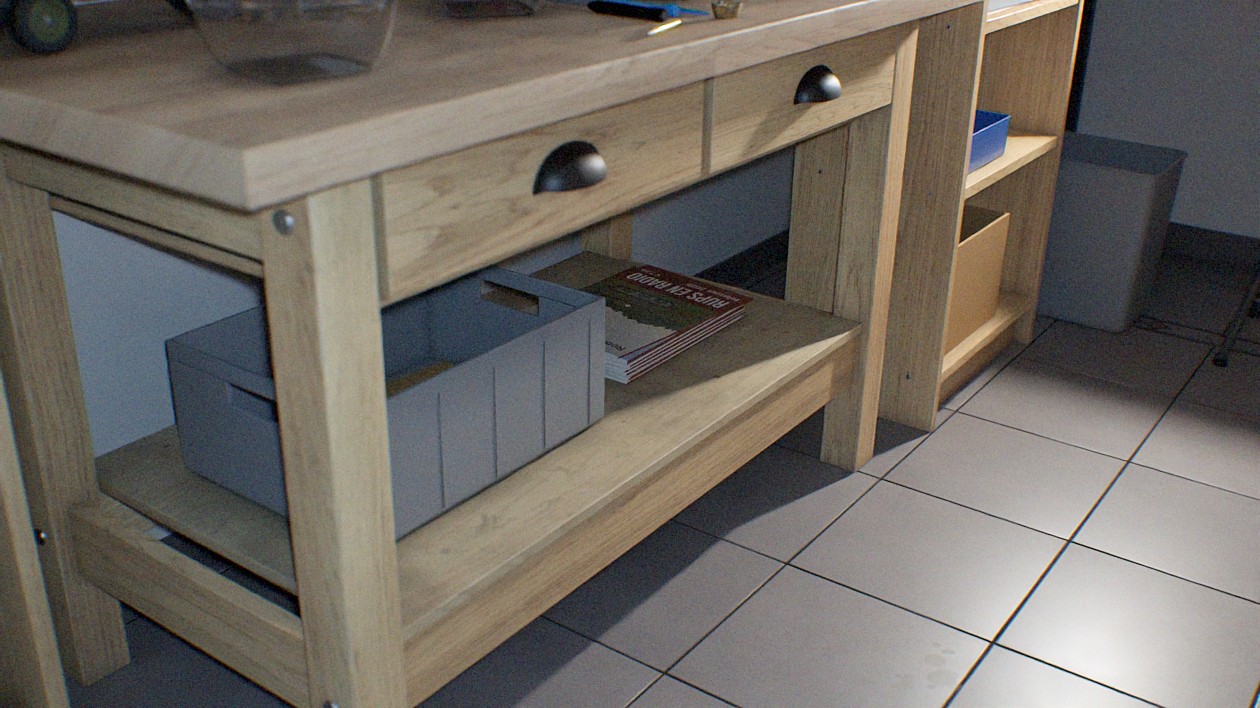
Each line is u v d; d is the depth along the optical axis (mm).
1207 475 2001
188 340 1378
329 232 958
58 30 1096
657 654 1558
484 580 1260
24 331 1294
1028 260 2420
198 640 1304
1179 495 1941
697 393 1654
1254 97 2798
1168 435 2128
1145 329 2563
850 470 1990
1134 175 2396
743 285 2753
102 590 1456
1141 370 2373
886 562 1756
